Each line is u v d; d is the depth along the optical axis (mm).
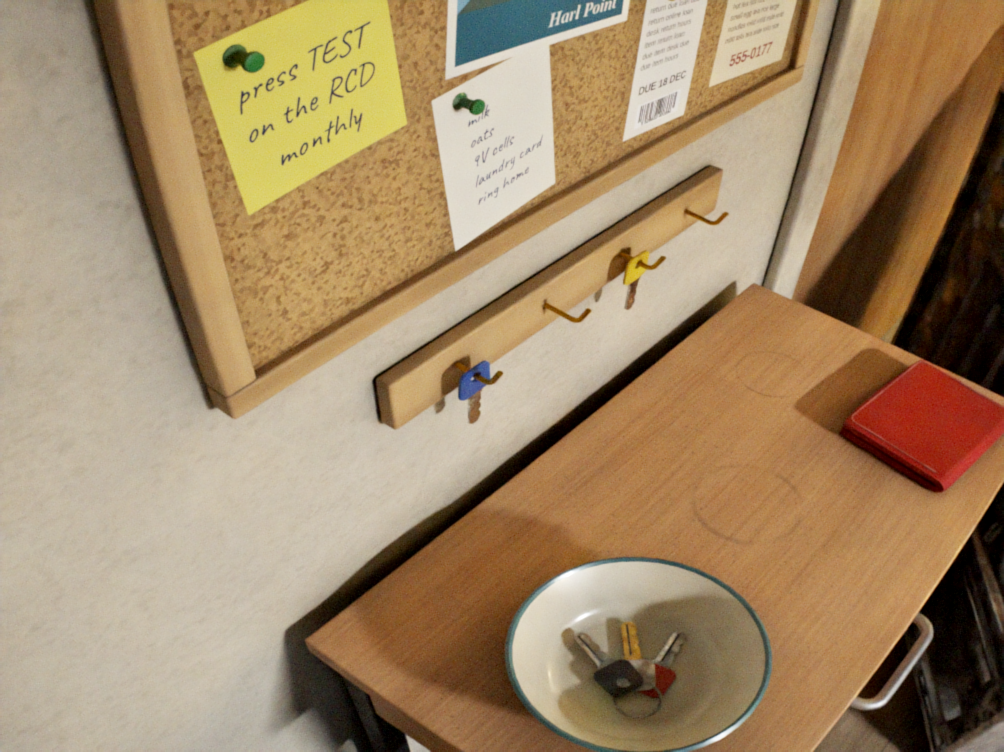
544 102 412
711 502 614
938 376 685
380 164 358
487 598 555
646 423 666
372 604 549
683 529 597
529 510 607
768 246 825
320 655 529
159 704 476
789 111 681
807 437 659
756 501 615
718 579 523
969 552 1203
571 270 529
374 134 342
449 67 351
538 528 596
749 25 523
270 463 434
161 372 344
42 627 366
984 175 1212
